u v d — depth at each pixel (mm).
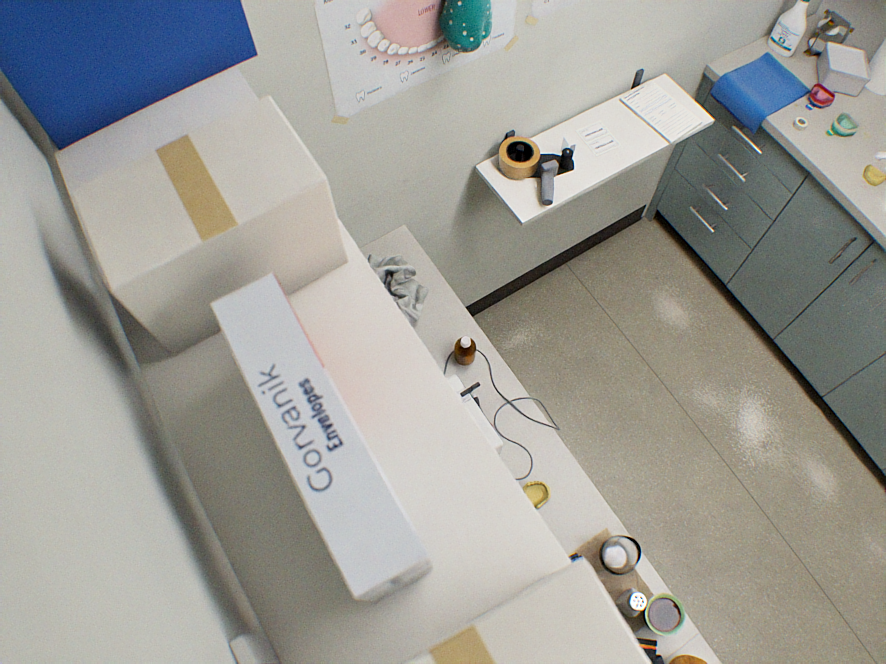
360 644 483
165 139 698
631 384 2549
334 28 1161
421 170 1682
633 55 1789
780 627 2149
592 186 1762
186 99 724
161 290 502
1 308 364
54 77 621
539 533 519
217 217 495
